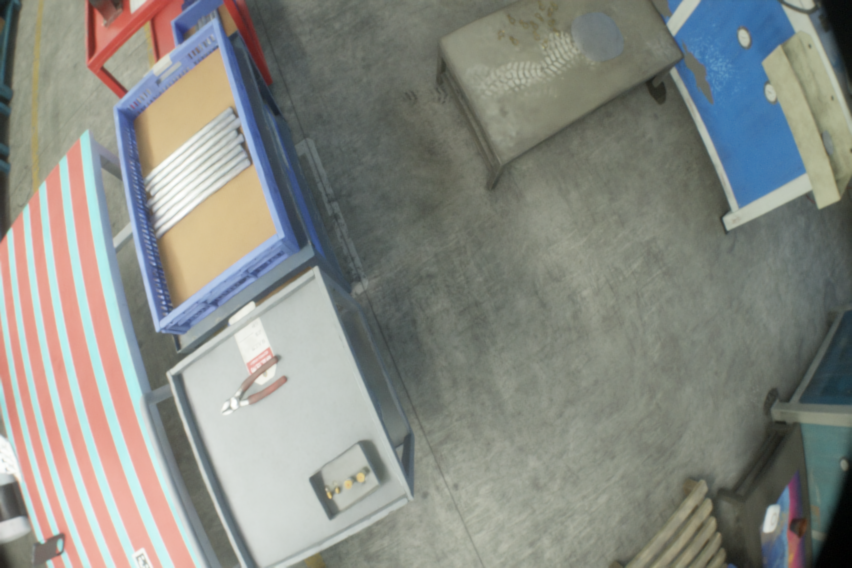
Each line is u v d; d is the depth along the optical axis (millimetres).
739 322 1636
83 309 926
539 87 1492
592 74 1499
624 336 1644
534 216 1709
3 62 1772
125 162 965
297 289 889
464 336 1656
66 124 1825
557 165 1735
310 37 1826
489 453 1600
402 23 1826
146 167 1047
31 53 1929
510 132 1470
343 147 1755
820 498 1187
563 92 1489
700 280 1666
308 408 868
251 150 951
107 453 878
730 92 1347
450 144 1750
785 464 1299
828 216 1697
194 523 879
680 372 1618
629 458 1580
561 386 1626
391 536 1564
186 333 1050
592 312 1659
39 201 971
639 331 1645
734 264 1672
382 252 1699
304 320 891
